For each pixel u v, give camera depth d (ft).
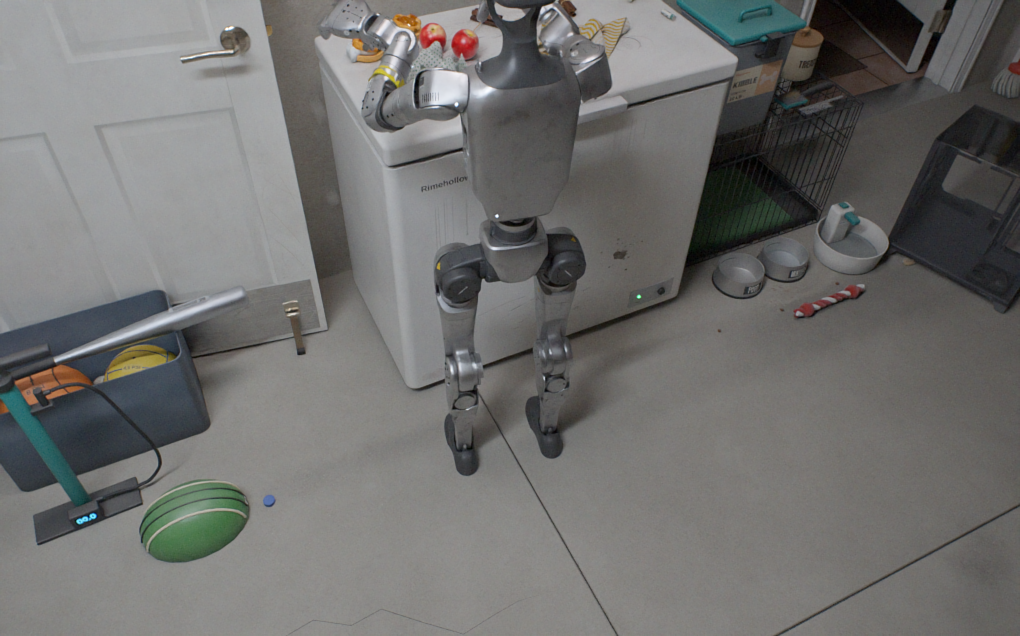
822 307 8.440
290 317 7.737
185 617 6.089
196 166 6.421
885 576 6.459
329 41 6.556
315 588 6.266
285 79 6.979
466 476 6.992
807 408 7.588
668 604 6.236
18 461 6.517
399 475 6.985
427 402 7.541
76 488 6.382
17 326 7.000
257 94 6.143
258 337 7.893
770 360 7.993
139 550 6.457
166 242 6.834
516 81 4.397
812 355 8.051
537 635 6.048
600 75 4.629
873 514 6.822
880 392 7.741
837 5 13.471
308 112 7.285
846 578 6.418
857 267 8.765
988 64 11.588
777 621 6.163
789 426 7.438
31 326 6.789
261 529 6.605
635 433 7.346
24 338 6.836
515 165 4.745
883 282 8.811
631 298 8.080
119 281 6.964
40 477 6.736
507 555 6.489
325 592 6.245
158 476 6.932
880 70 12.003
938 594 6.343
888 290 8.725
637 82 6.221
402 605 6.186
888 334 8.272
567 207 6.785
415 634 6.034
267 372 7.753
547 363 6.291
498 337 7.546
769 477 7.052
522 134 4.588
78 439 6.645
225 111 6.187
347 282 8.638
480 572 6.384
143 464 7.012
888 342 8.195
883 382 7.828
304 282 7.575
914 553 6.582
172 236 6.810
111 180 6.287
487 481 6.962
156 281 7.078
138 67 5.742
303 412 7.432
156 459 7.050
